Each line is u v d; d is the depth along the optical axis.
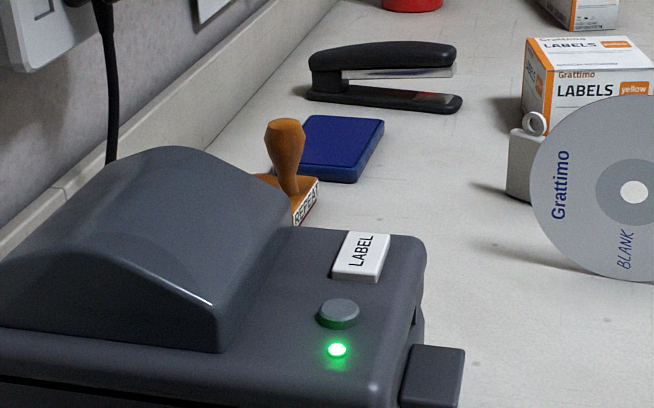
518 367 0.457
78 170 0.534
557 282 0.530
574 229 0.526
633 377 0.447
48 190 0.510
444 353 0.377
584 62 0.700
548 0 1.082
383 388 0.309
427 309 0.509
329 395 0.309
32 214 0.483
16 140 0.490
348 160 0.671
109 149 0.497
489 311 0.505
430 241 0.580
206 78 0.722
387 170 0.684
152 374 0.325
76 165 0.541
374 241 0.387
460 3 1.142
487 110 0.792
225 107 0.773
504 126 0.756
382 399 0.308
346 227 0.602
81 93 0.556
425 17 1.086
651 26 1.014
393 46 0.784
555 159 0.511
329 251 0.390
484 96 0.825
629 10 1.080
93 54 0.567
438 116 0.783
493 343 0.477
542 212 0.529
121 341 0.334
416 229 0.596
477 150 0.712
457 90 0.843
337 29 1.052
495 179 0.662
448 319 0.499
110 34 0.470
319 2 1.076
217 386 0.319
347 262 0.372
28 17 0.421
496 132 0.745
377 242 0.386
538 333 0.484
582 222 0.522
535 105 0.727
